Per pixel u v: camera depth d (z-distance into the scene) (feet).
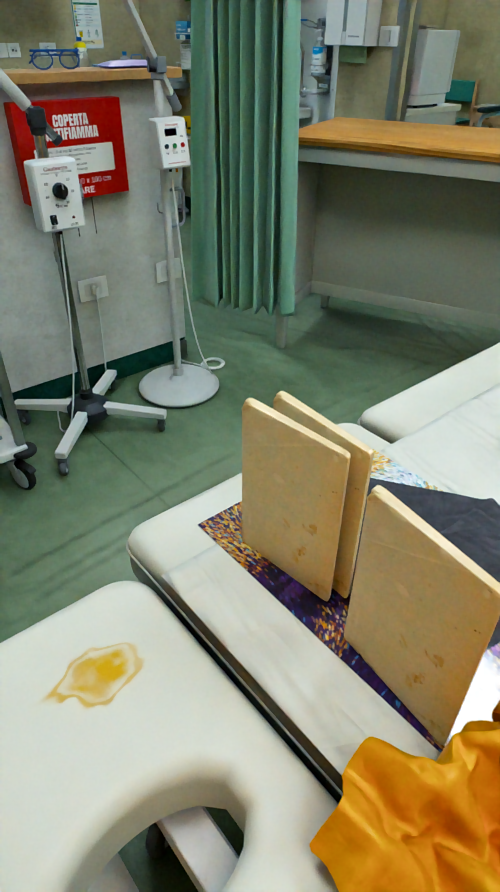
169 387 7.678
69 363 7.497
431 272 8.244
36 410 7.465
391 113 9.993
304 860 1.498
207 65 6.463
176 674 1.924
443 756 1.573
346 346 9.047
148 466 6.538
